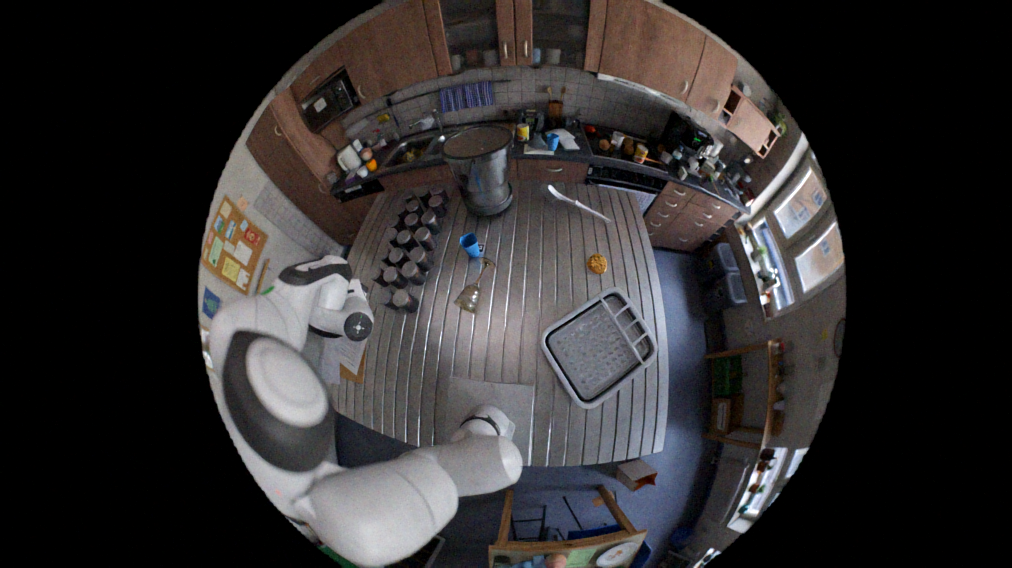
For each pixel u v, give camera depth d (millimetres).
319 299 281
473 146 582
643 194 1119
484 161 568
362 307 359
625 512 971
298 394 58
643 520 887
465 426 404
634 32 258
